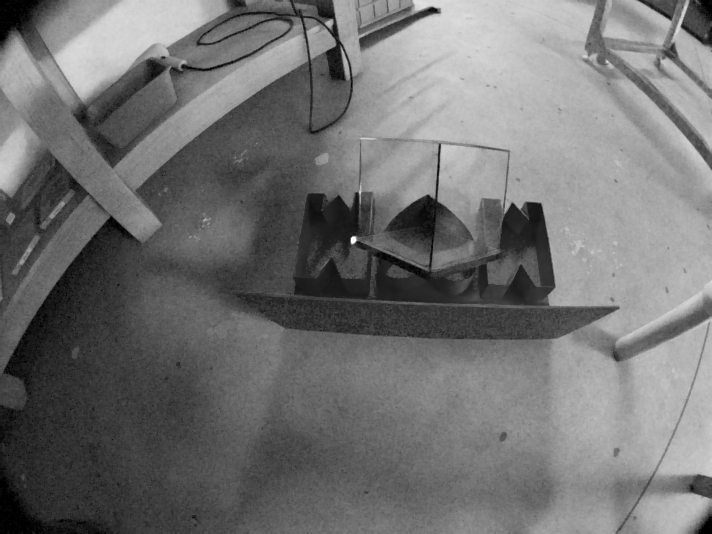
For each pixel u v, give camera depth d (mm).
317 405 498
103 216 556
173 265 641
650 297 507
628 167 657
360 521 407
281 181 708
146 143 548
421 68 870
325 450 464
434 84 827
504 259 572
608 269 547
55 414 493
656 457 365
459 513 397
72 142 398
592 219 599
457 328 428
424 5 1054
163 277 630
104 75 689
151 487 432
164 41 782
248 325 568
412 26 1021
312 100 760
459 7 1115
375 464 449
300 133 774
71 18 458
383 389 502
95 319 600
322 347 540
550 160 677
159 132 557
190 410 503
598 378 461
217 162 764
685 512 279
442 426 466
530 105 770
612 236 577
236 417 495
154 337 571
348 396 501
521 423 451
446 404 481
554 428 438
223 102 640
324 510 418
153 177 778
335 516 413
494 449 439
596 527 334
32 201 540
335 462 455
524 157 684
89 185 478
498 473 420
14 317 430
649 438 387
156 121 559
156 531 388
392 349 529
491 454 436
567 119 741
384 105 795
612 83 834
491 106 771
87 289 640
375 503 419
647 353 461
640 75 691
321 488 436
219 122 843
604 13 671
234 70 603
